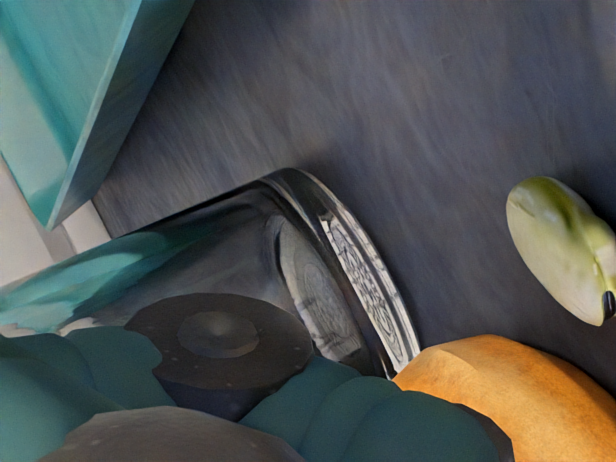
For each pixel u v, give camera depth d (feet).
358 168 1.085
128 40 1.111
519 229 0.793
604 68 0.707
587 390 0.843
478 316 1.013
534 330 0.937
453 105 0.881
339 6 0.967
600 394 0.850
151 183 1.772
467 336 1.051
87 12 1.584
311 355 0.308
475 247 0.957
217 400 0.295
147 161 1.731
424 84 0.904
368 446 0.289
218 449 0.180
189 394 0.295
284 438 0.294
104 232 2.222
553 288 0.789
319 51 1.040
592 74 0.719
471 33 0.814
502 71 0.803
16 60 2.054
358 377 0.309
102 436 0.182
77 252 2.229
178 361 0.300
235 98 1.282
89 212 2.217
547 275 0.787
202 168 1.509
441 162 0.939
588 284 0.762
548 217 0.768
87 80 1.760
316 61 1.055
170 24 1.191
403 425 0.291
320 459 0.291
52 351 0.297
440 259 1.025
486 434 0.304
